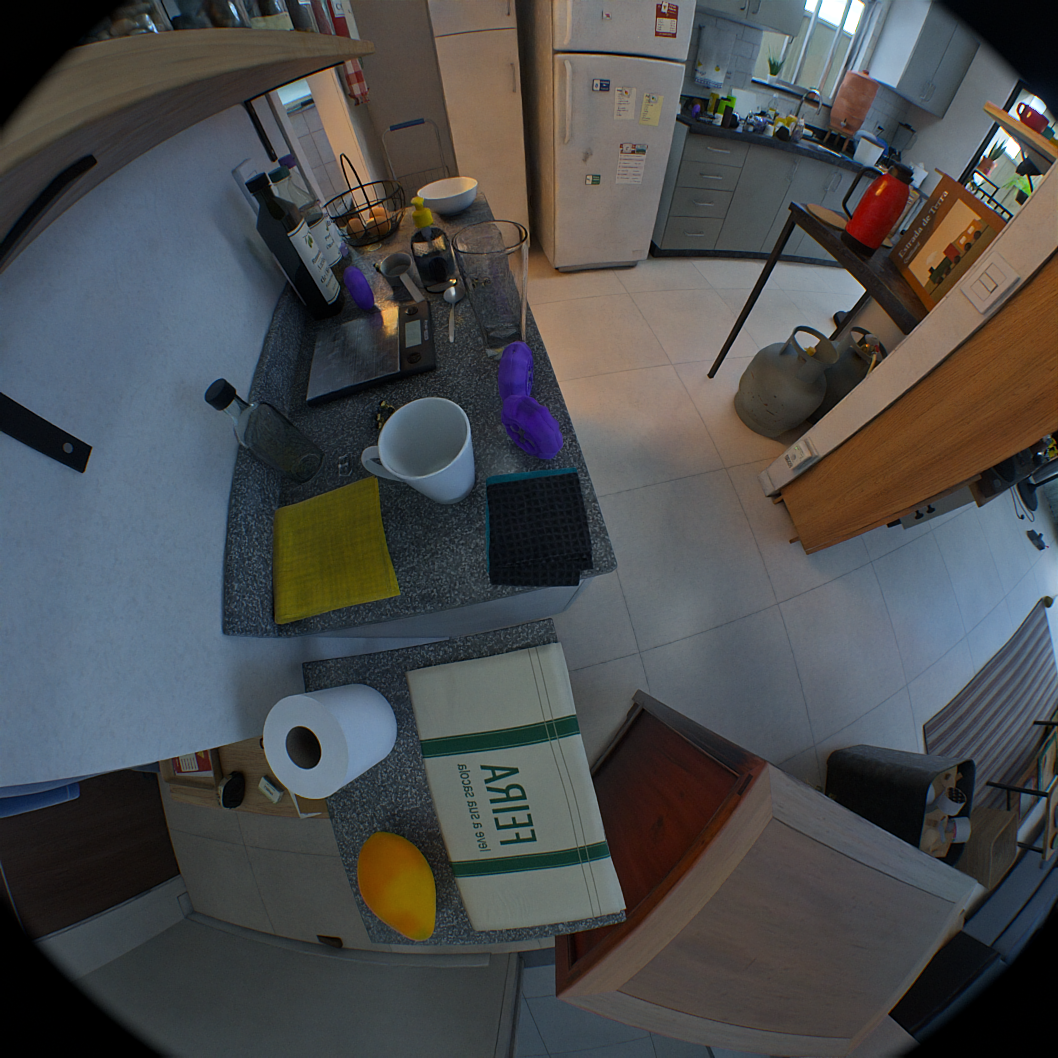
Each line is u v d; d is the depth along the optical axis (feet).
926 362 1.706
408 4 1.995
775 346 3.868
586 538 1.141
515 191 4.802
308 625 1.121
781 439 4.629
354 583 1.154
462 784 1.016
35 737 0.235
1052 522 3.704
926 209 1.398
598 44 2.222
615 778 2.506
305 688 1.166
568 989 0.837
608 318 5.566
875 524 2.651
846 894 0.863
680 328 5.460
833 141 4.189
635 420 4.797
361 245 1.987
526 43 2.792
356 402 1.456
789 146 3.547
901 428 2.149
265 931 2.321
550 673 1.139
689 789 1.599
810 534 3.652
